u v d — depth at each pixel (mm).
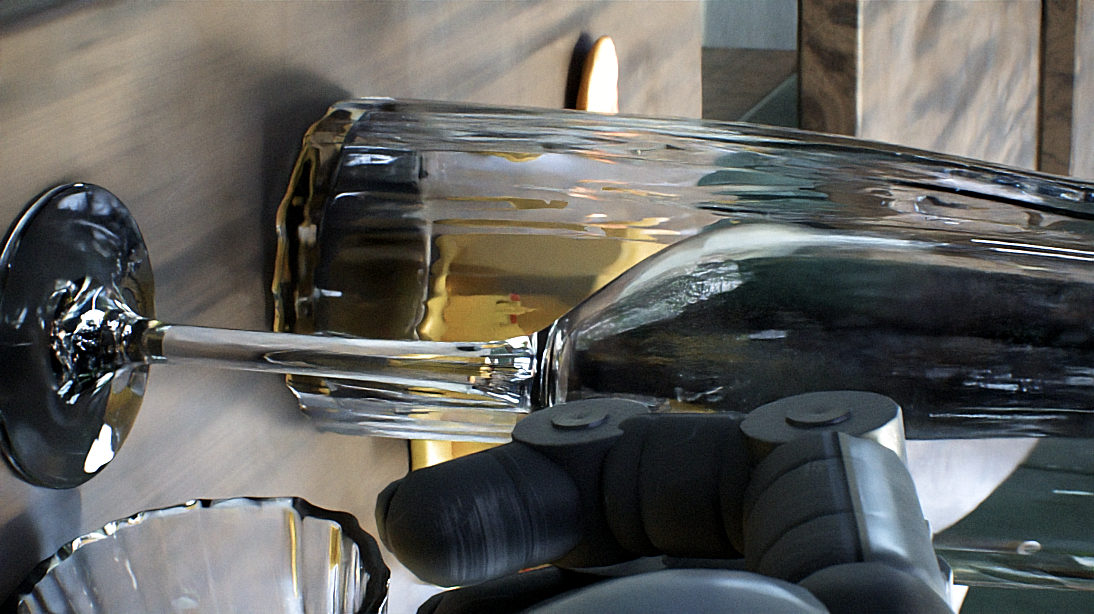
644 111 759
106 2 422
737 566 259
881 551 207
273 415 504
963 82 1415
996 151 1581
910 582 200
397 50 555
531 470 250
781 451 236
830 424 241
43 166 405
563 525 250
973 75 1453
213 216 469
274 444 505
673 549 250
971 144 1466
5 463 401
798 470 229
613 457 250
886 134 1180
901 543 210
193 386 466
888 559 206
